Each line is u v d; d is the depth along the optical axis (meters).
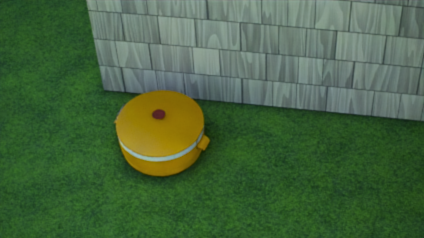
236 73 3.144
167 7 2.959
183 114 3.039
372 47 2.935
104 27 3.081
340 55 2.989
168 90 3.141
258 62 3.083
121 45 3.136
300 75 3.096
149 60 3.170
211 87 3.222
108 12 3.022
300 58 3.033
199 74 3.181
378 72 3.018
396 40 2.892
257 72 3.122
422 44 2.885
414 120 3.181
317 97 3.166
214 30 3.003
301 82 3.122
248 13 2.917
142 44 3.114
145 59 3.169
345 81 3.080
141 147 2.964
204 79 3.196
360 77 3.052
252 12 2.911
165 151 2.951
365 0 2.787
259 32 2.974
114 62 3.209
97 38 3.129
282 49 3.016
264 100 3.227
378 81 3.051
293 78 3.114
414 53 2.921
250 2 2.879
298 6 2.856
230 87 3.205
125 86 3.299
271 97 3.208
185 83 3.230
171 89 3.268
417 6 2.766
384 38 2.895
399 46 2.910
